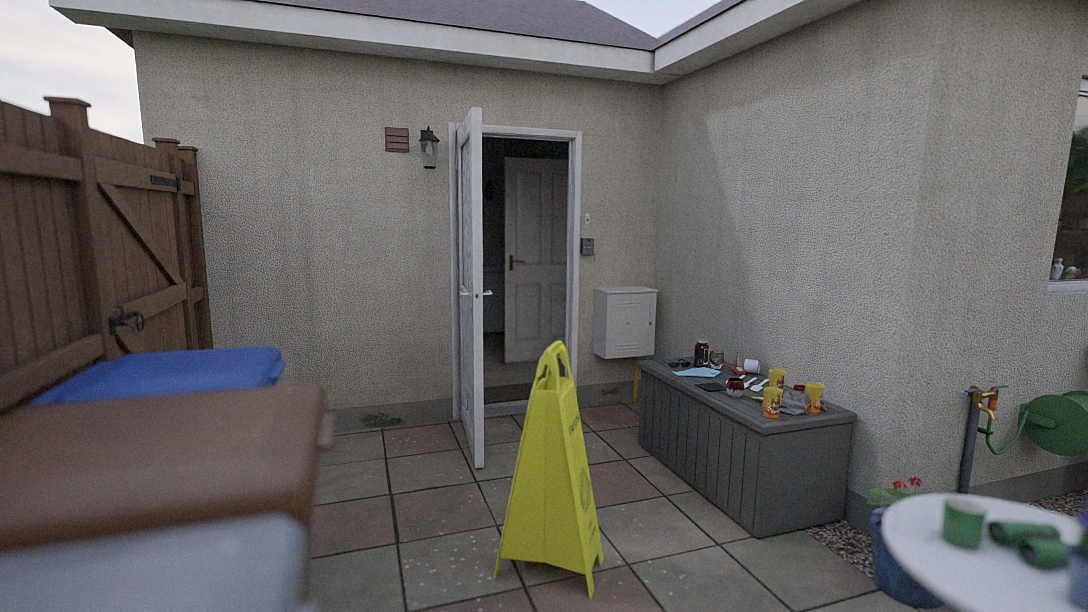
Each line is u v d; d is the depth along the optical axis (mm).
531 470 2111
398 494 2863
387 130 3473
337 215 3467
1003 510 1394
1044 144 2476
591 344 4206
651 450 3355
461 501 2800
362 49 3270
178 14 2810
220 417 1134
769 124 3052
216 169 3211
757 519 2473
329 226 3462
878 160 2430
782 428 2410
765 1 2686
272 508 891
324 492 2873
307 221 3415
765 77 3066
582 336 4170
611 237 4121
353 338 3617
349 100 3387
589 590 2083
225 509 868
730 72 3345
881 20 2389
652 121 4083
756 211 3179
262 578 649
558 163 5299
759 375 3134
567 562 2120
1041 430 2654
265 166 3292
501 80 3672
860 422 2574
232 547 697
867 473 2550
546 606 2052
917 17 2238
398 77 3459
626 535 2517
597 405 4258
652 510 2735
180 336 2821
